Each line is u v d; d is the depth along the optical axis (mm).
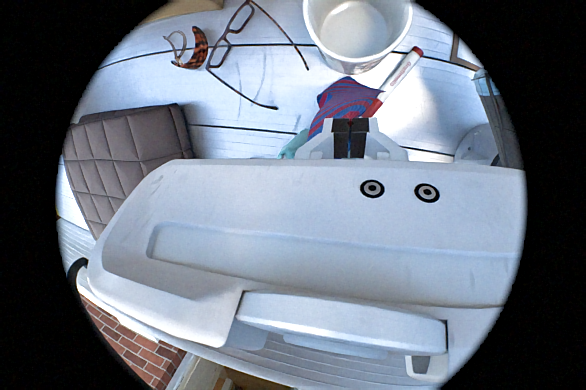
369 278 55
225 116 416
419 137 351
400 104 334
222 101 402
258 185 81
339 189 73
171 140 388
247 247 68
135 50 385
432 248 54
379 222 62
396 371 428
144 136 356
